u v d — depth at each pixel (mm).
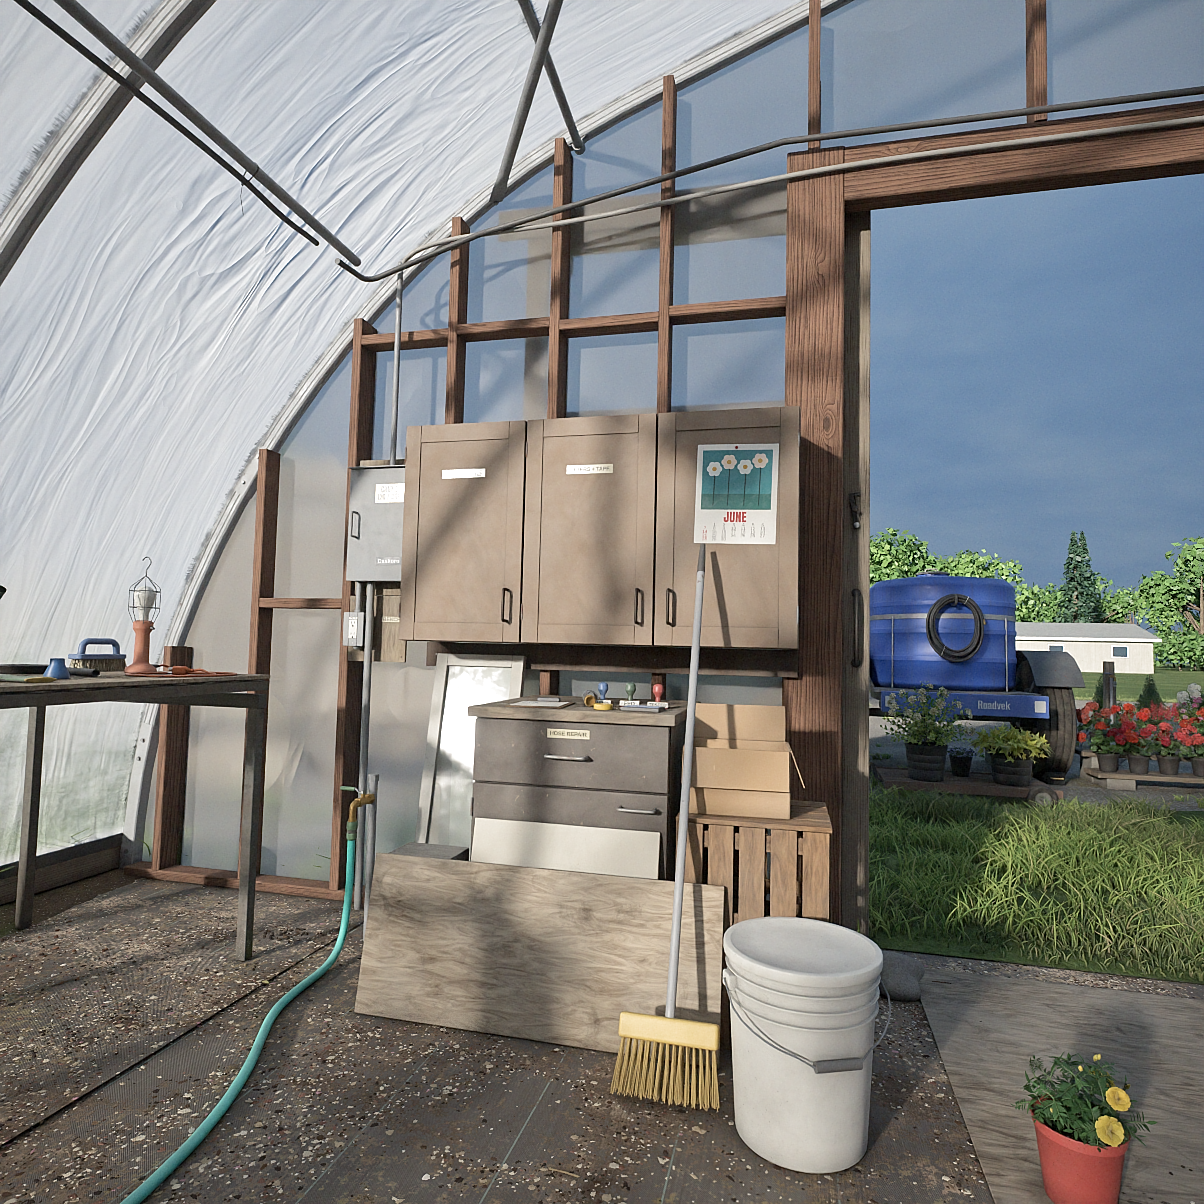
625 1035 1671
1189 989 2255
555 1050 1833
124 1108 1569
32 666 2090
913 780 5128
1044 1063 1814
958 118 2432
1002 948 2527
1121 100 2323
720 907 1848
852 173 2559
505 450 2452
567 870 2016
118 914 2662
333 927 2583
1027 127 2435
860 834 2559
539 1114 1581
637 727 2029
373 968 2006
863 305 2664
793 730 2493
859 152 2558
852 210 2622
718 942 1829
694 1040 1637
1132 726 5770
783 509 2224
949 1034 1942
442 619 2468
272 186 2283
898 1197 1363
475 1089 1664
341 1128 1520
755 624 2227
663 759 2007
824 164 2583
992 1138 1527
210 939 2460
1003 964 2407
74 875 2973
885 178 2532
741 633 2231
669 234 2700
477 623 2434
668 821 2014
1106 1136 1255
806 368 2555
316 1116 1557
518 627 2399
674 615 2286
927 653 5942
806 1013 1413
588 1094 1655
